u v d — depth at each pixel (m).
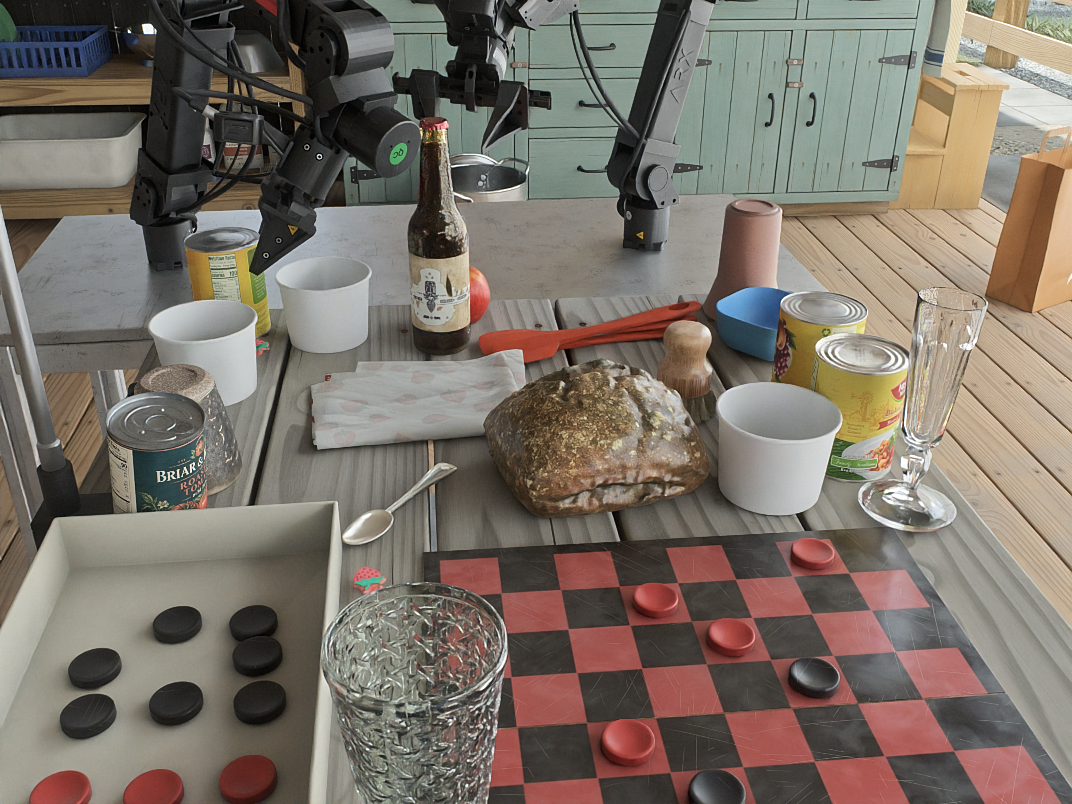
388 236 1.474
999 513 2.168
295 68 3.465
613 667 0.674
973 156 3.845
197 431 0.742
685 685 0.660
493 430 0.861
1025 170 2.990
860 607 0.728
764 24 3.450
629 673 0.669
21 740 0.616
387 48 1.026
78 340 1.196
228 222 1.521
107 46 3.717
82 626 0.705
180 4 1.117
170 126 1.229
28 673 0.665
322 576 0.754
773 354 1.052
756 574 0.760
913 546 0.797
